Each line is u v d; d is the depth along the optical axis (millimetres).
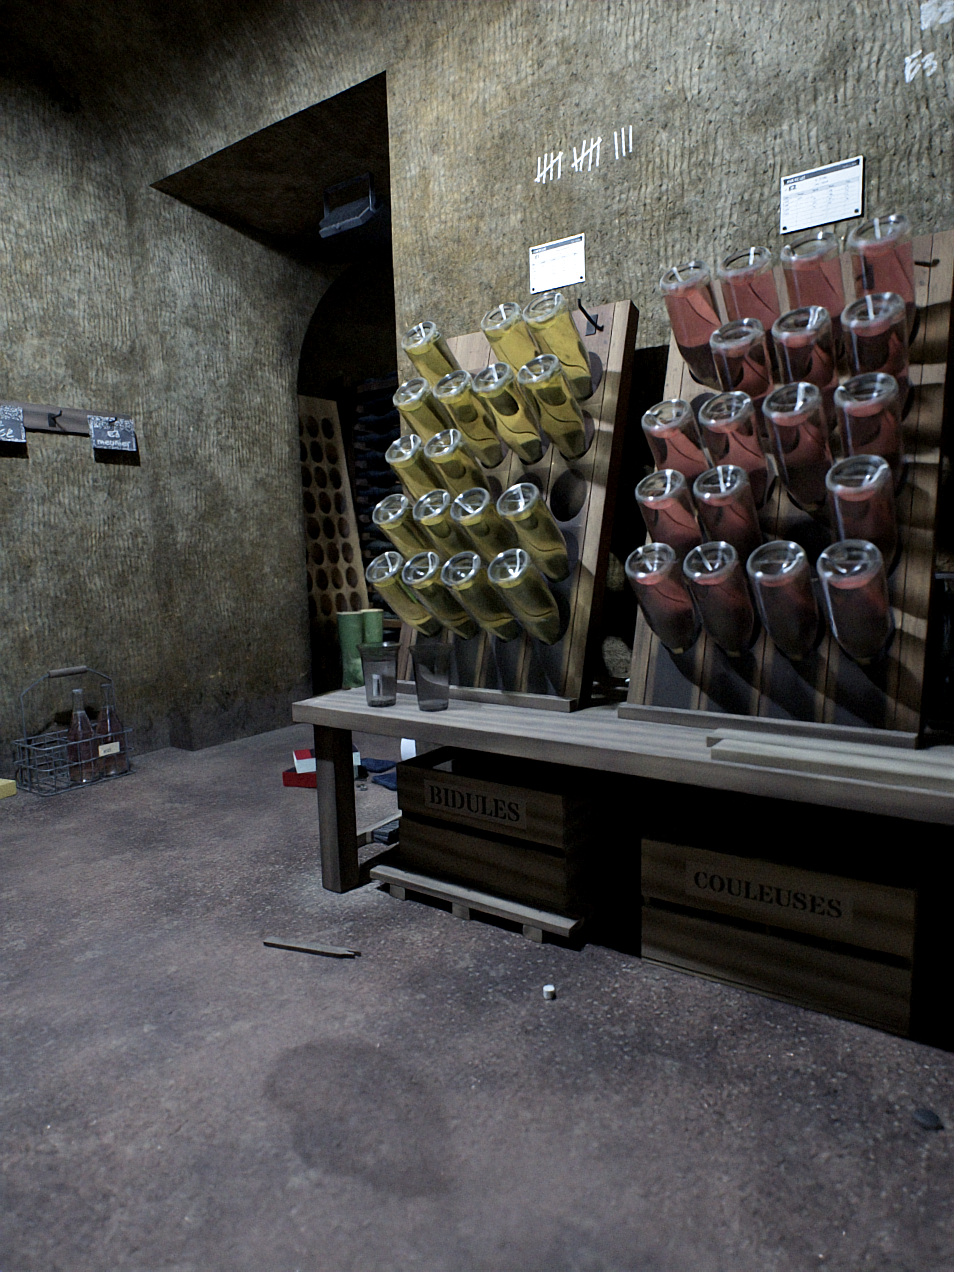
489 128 1943
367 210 2690
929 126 1425
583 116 1801
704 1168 951
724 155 1637
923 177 1440
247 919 1619
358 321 4448
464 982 1365
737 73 1605
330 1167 968
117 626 2867
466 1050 1183
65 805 2384
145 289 2810
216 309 2971
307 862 1905
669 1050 1170
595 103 1782
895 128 1457
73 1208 919
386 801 2335
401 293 2158
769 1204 897
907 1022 1179
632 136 1743
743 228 1631
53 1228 892
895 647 1255
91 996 1355
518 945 1484
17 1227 895
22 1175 970
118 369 2824
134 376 2875
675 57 1672
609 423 1631
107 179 2763
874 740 1216
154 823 2205
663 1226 873
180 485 2883
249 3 2154
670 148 1699
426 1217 893
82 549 2752
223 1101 1090
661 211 1724
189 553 2925
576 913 1524
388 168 2650
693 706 1422
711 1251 841
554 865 1514
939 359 1296
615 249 1791
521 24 1859
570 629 1594
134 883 1811
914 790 1018
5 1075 1158
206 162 2580
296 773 2489
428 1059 1166
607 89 1763
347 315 4347
